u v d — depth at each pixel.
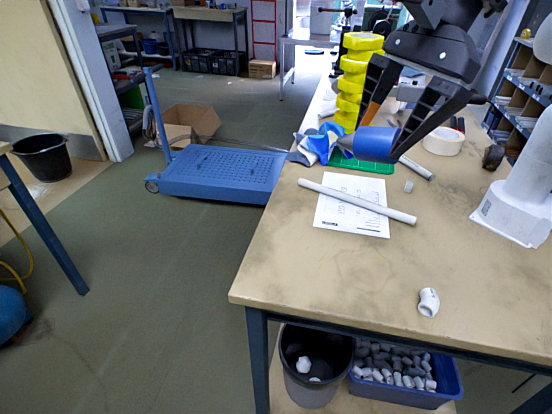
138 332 1.338
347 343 0.934
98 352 1.263
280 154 2.295
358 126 0.397
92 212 1.962
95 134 2.313
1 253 1.664
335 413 0.975
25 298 1.450
